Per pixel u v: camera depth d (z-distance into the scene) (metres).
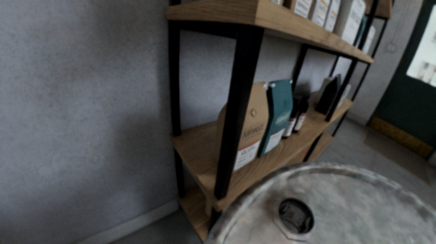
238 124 0.243
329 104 0.843
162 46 0.391
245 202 0.183
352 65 0.645
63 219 0.402
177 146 0.492
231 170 0.309
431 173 1.268
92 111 0.350
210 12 0.204
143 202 0.628
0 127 0.211
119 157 0.459
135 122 0.444
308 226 0.179
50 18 0.212
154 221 0.721
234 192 0.377
